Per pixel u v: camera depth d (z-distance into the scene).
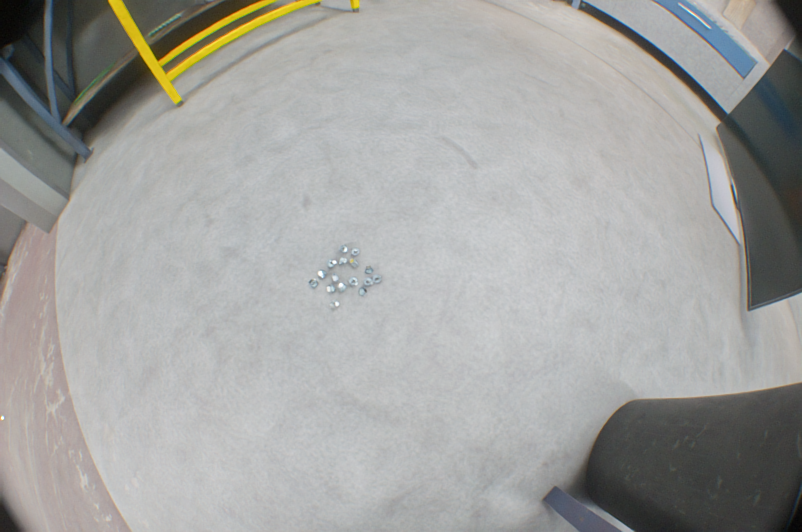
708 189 0.524
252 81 0.618
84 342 0.357
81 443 0.266
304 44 0.688
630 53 0.858
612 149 0.531
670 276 0.418
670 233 0.454
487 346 0.383
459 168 0.487
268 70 0.635
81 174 0.564
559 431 0.336
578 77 0.649
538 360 0.374
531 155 0.505
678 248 0.442
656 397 0.339
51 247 0.452
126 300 0.397
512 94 0.579
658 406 0.258
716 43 0.435
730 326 0.371
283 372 0.369
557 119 0.554
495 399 0.357
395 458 0.330
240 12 0.654
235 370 0.366
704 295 0.402
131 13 0.466
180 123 0.576
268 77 0.619
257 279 0.415
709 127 0.699
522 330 0.390
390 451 0.334
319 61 0.635
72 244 0.450
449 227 0.445
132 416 0.319
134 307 0.393
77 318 0.375
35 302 0.377
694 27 0.494
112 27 0.434
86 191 0.522
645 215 0.467
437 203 0.460
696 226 0.467
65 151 0.523
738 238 0.455
